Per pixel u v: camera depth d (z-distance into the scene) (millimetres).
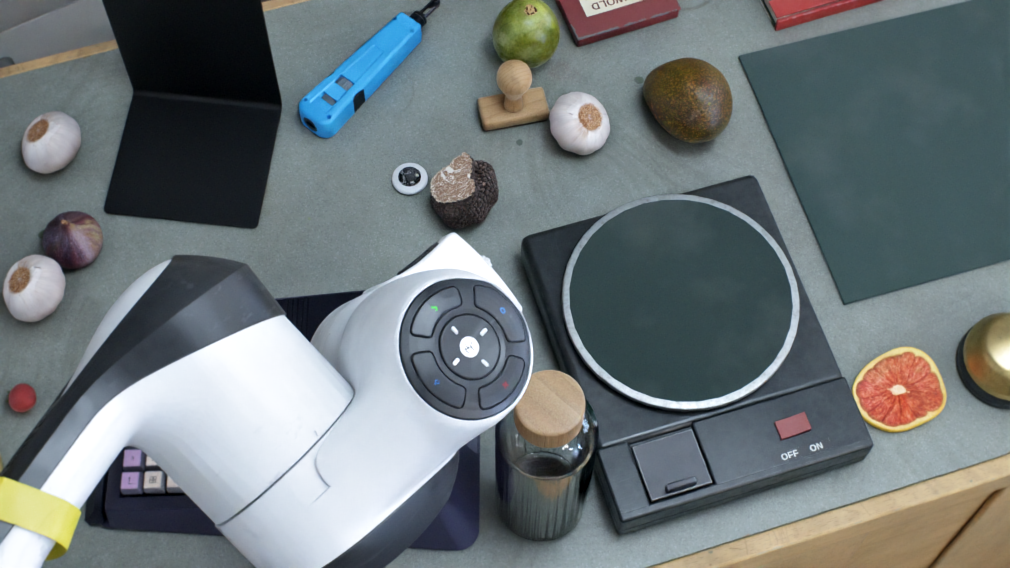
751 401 1324
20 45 1891
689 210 1388
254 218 1431
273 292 1403
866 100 1498
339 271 1414
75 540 1301
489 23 1532
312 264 1416
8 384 1360
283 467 760
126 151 1459
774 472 1296
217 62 1429
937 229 1439
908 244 1431
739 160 1471
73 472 724
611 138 1479
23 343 1377
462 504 1286
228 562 1296
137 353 744
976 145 1478
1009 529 1704
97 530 1306
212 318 756
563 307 1346
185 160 1456
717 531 1315
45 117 1432
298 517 763
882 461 1344
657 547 1308
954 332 1398
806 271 1422
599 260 1365
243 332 764
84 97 1488
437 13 1536
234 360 758
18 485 710
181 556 1297
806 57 1517
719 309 1347
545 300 1363
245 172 1451
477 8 1540
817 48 1522
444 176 1414
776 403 1323
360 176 1456
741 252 1371
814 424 1315
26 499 710
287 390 766
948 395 1372
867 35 1530
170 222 1432
